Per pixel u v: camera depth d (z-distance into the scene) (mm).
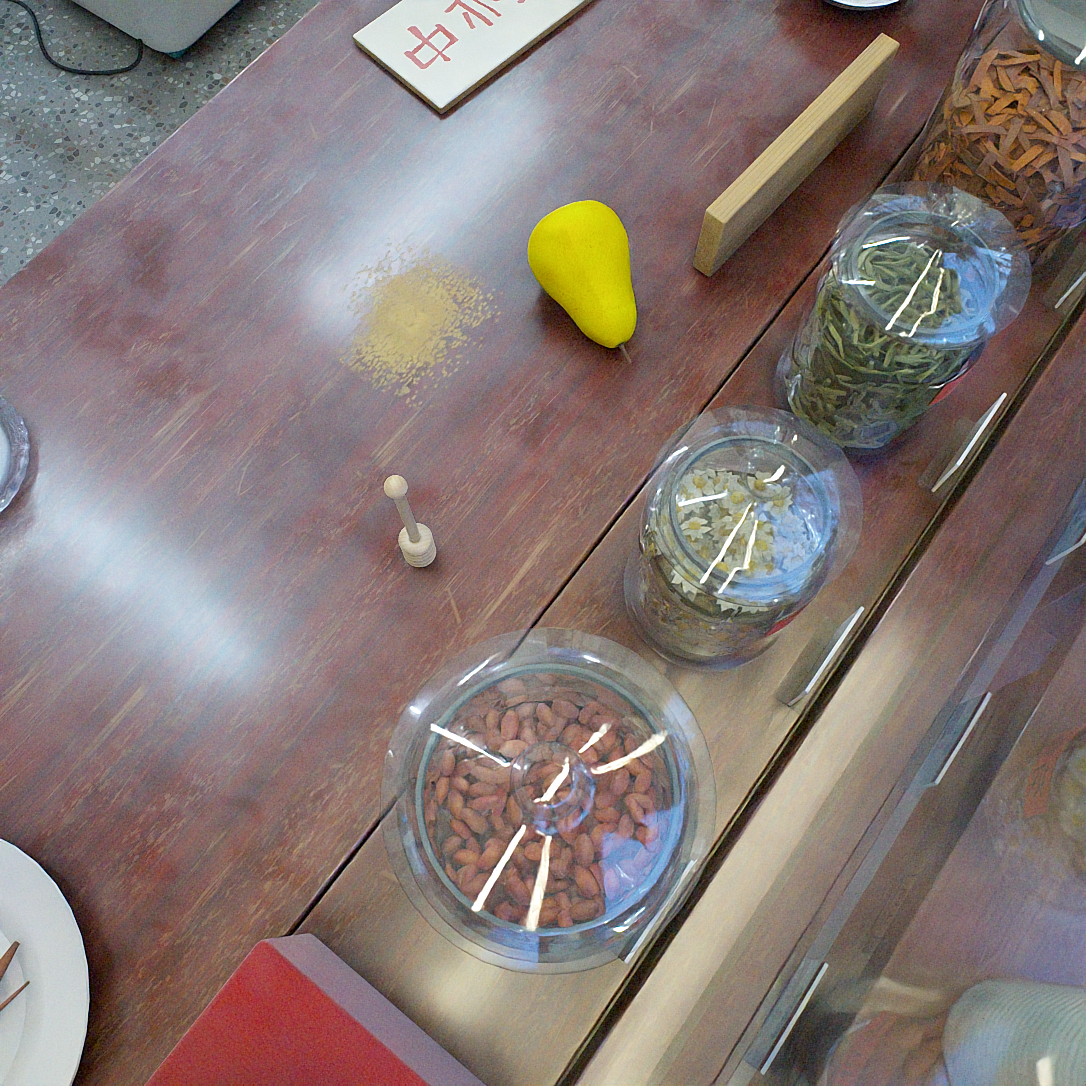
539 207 700
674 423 639
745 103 733
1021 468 594
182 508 619
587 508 619
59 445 634
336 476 626
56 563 606
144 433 637
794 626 592
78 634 590
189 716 573
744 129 724
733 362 656
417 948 529
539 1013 518
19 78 1736
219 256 685
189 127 725
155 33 1682
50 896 520
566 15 756
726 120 727
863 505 619
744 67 745
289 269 681
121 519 616
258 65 746
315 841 548
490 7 756
